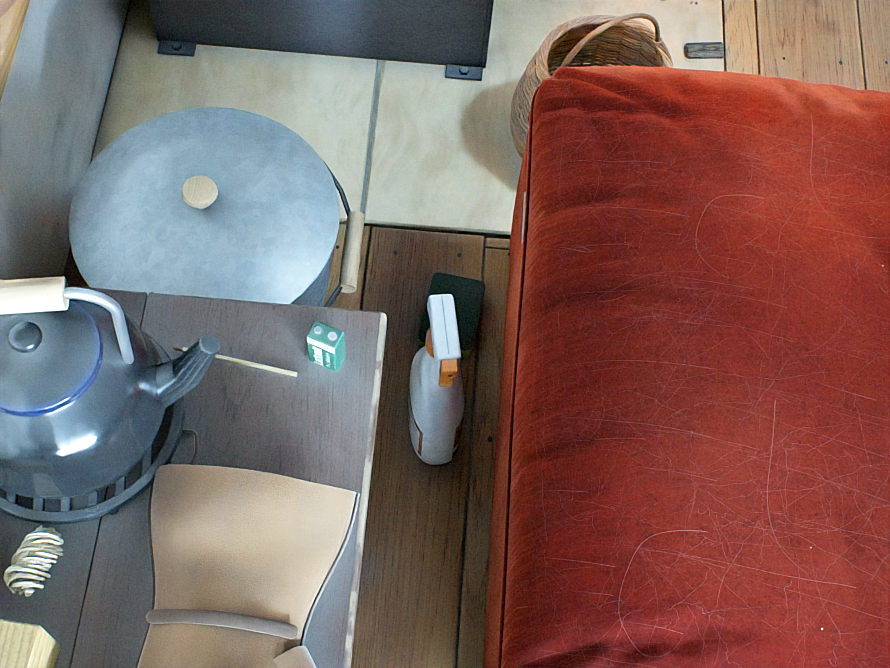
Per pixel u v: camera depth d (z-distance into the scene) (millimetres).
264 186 1248
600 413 992
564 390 1025
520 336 1123
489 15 1581
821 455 947
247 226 1225
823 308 1014
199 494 919
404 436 1438
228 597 887
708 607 914
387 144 1614
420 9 1581
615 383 997
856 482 939
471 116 1639
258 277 1209
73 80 1496
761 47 1721
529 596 976
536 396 1050
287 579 891
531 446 1030
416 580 1362
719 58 1698
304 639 887
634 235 1060
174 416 977
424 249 1553
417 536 1385
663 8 1736
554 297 1079
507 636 991
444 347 1191
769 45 1723
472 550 1380
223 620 873
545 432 1022
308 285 1222
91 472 900
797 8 1755
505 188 1590
